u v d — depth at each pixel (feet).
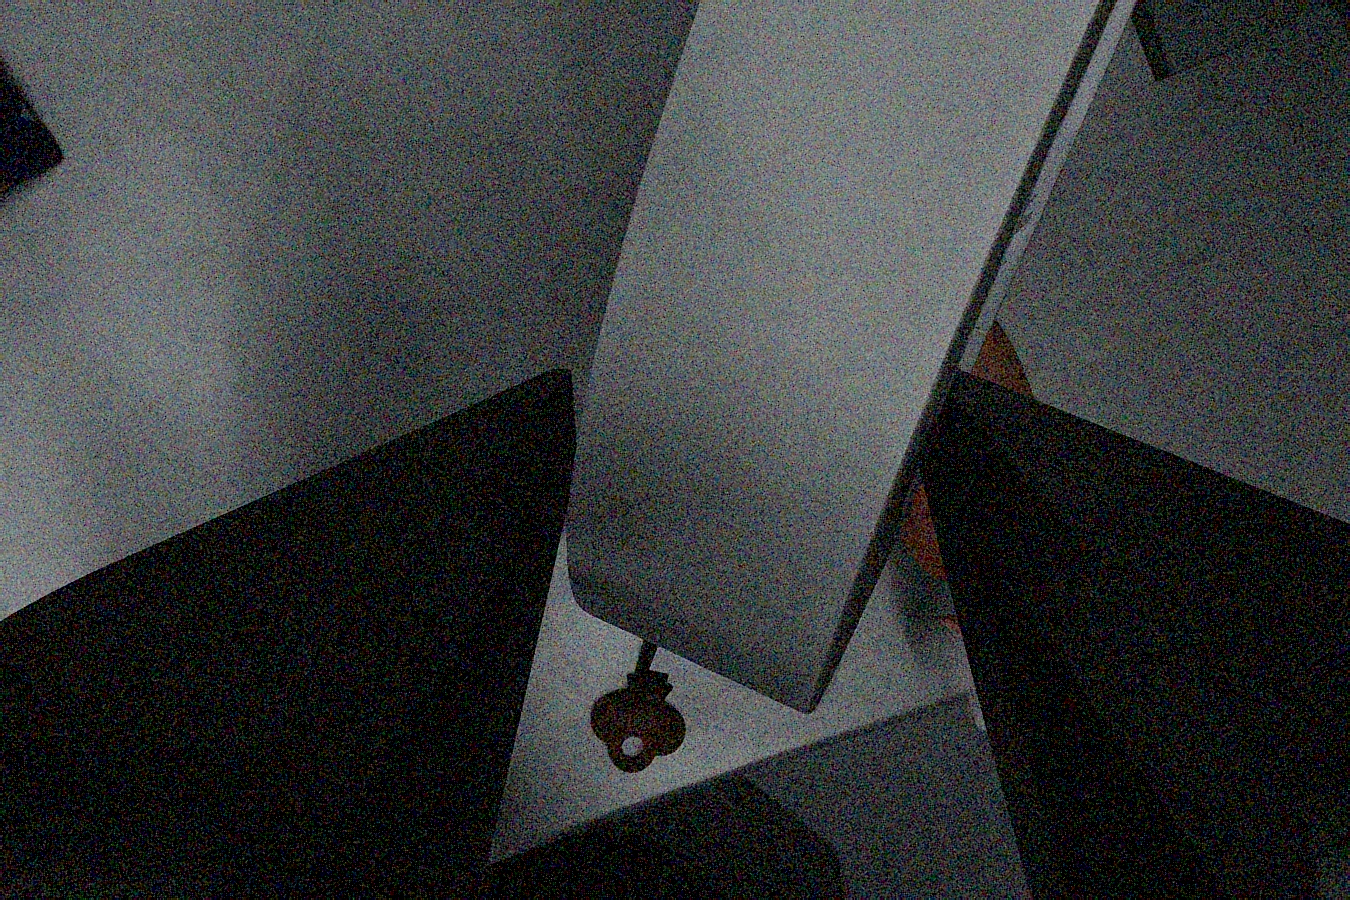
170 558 0.323
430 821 0.376
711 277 0.346
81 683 0.269
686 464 0.375
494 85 1.372
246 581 0.312
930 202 0.326
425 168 1.365
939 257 0.329
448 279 1.372
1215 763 0.261
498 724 0.405
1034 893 0.386
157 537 1.338
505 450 0.394
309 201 1.349
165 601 0.302
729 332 0.351
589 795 1.412
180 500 1.340
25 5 1.305
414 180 1.363
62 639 0.286
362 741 0.296
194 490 1.342
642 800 1.421
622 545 0.408
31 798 0.242
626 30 1.391
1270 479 1.516
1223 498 0.342
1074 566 0.328
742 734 1.435
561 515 0.470
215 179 1.335
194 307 1.336
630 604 0.438
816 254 0.337
